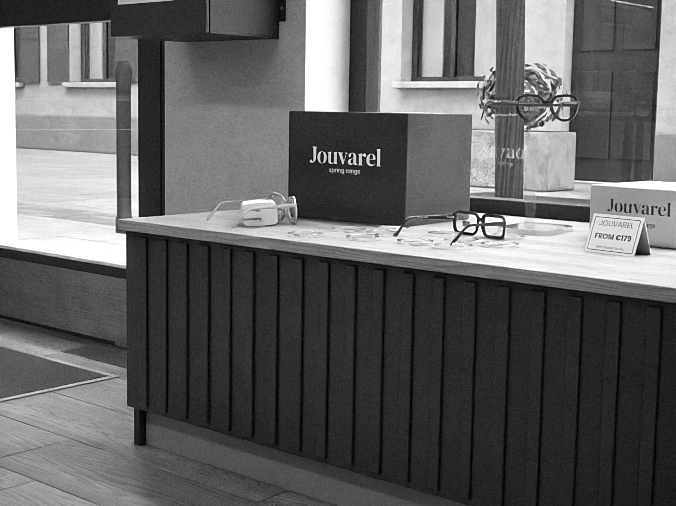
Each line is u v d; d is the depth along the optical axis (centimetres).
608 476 159.2
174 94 293.0
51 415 254.1
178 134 293.3
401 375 182.3
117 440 236.1
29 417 252.1
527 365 167.1
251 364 205.1
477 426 174.0
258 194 275.9
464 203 235.1
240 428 209.3
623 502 158.6
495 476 171.8
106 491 204.9
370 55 271.2
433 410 178.6
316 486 202.5
